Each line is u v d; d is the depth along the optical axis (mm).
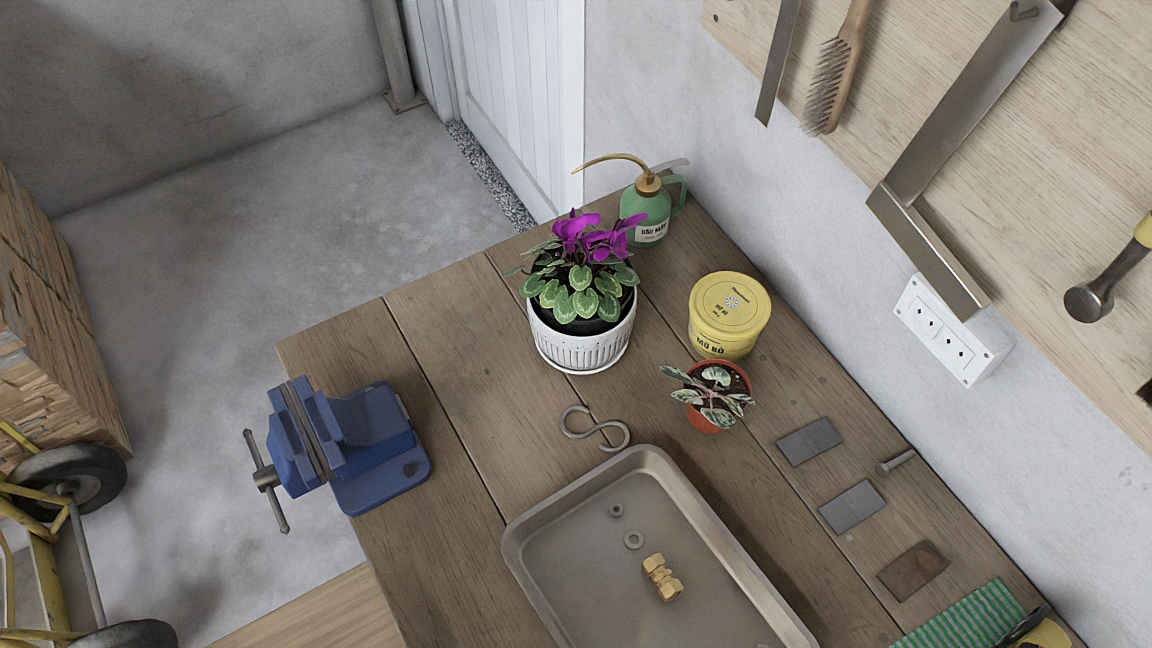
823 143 1022
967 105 739
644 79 1360
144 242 2465
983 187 803
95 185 2507
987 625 996
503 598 1032
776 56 947
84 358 2069
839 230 1068
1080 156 697
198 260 2422
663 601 1022
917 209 896
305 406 1043
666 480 1095
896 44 823
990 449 989
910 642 989
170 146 2534
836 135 963
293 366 1222
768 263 1260
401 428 1083
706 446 1133
